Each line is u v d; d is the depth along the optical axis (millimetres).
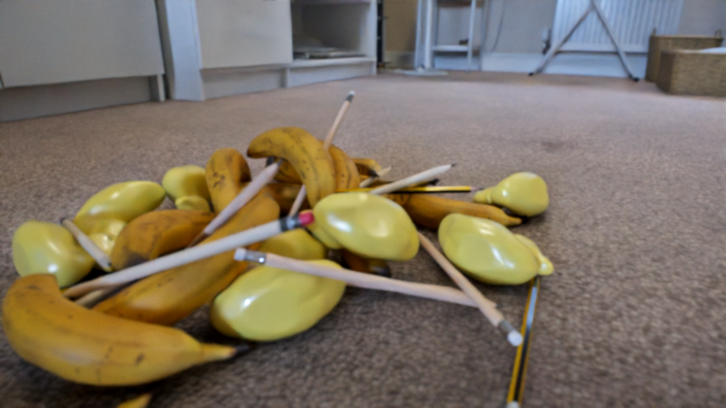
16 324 207
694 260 370
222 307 253
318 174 380
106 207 381
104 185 553
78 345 198
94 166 637
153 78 1324
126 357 202
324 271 259
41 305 214
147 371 206
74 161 664
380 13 2745
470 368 246
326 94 1520
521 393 222
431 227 423
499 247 312
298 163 393
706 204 503
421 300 312
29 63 979
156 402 220
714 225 443
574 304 307
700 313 296
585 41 2560
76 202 494
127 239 266
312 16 2472
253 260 246
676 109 1273
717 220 456
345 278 263
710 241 406
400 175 603
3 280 330
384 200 310
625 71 2582
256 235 220
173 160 671
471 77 2335
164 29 1316
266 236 219
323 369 245
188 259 233
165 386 230
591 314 295
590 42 2550
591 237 414
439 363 250
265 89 1647
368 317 292
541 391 229
